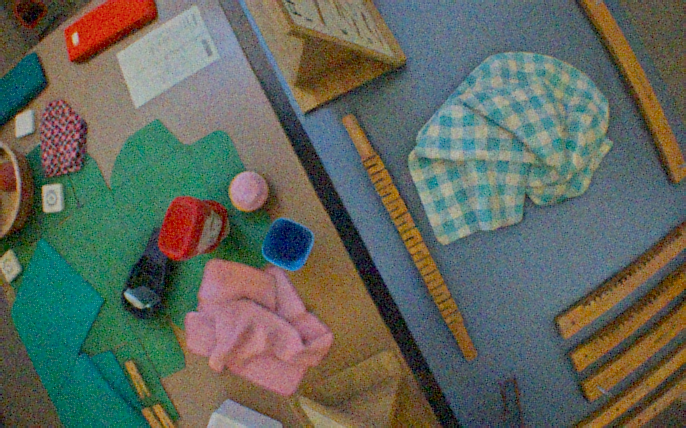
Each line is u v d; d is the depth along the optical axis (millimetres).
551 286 687
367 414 573
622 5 1586
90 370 654
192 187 689
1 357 1523
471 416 679
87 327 675
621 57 681
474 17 703
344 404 648
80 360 663
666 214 692
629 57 681
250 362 679
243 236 686
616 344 667
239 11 1578
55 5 1510
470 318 685
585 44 702
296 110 696
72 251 684
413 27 702
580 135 639
